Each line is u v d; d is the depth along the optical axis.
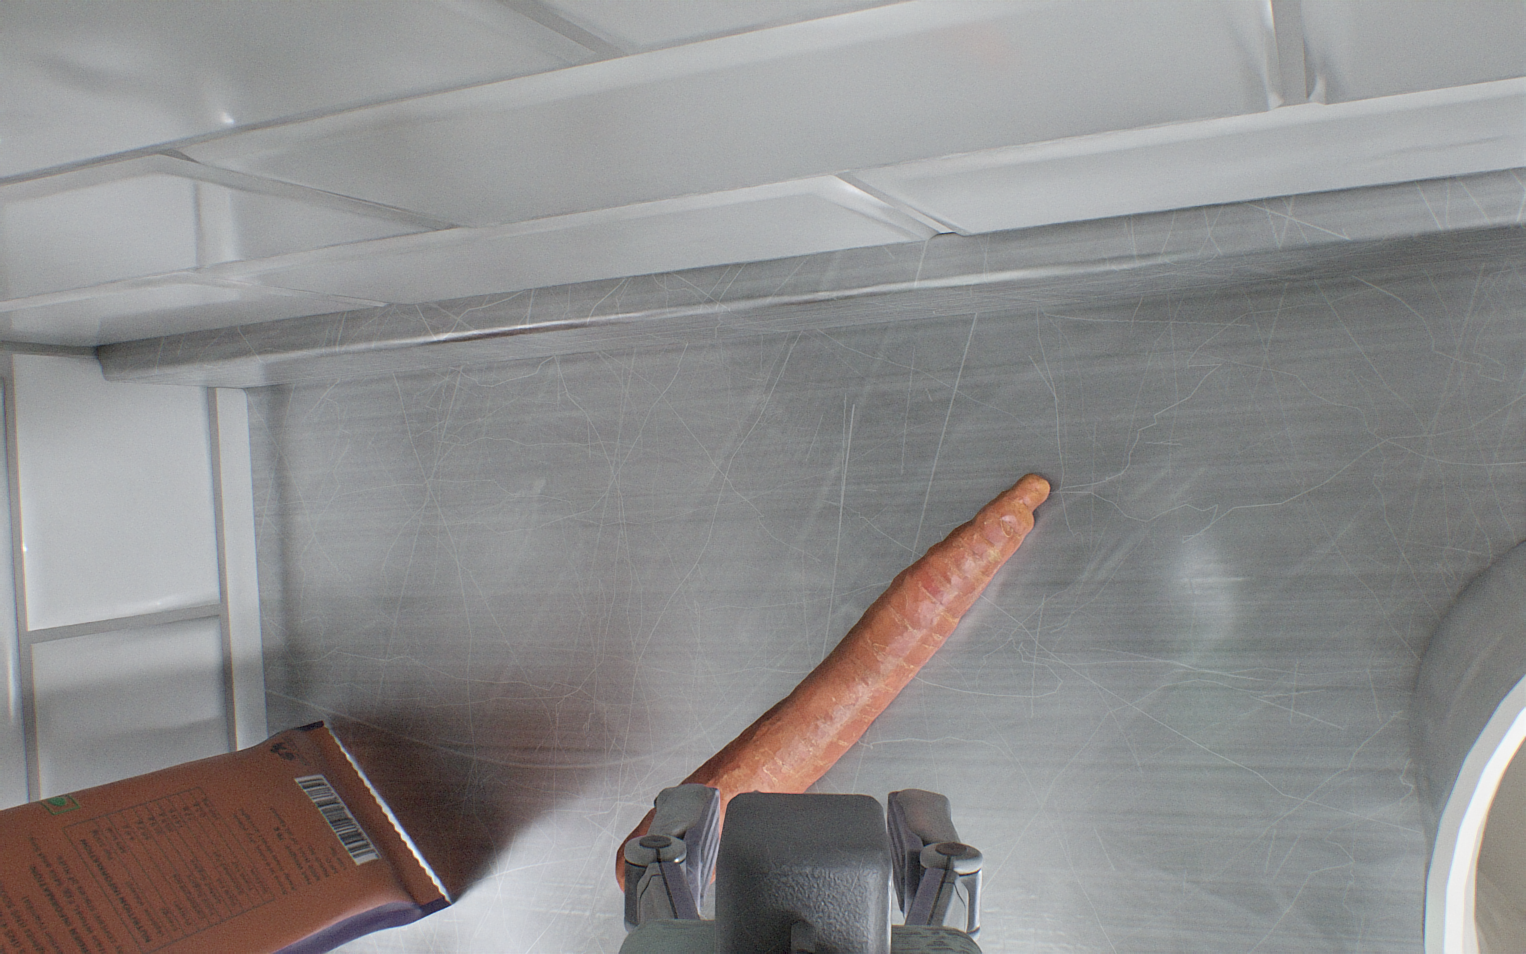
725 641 0.395
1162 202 0.273
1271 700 0.338
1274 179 0.255
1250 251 0.282
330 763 0.439
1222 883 0.343
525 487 0.421
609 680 0.411
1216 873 0.343
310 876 0.378
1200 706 0.344
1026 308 0.359
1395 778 0.327
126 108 0.167
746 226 0.273
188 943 0.331
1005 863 0.365
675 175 0.223
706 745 0.399
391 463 0.440
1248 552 0.339
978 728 0.367
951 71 0.173
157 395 0.428
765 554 0.390
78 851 0.327
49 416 0.390
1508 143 0.234
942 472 0.369
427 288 0.330
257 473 0.462
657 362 0.402
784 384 0.387
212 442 0.450
